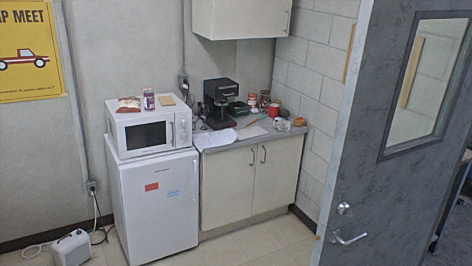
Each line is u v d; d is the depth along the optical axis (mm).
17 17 1949
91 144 2458
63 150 2379
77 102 2297
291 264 2521
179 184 2270
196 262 2490
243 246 2658
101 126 2440
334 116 2409
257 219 2902
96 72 2278
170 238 2420
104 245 2590
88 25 2144
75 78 2197
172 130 2118
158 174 2160
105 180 2623
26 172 2319
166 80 2537
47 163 2362
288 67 2771
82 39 2160
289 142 2623
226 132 2375
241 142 2355
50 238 2591
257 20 2322
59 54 2131
